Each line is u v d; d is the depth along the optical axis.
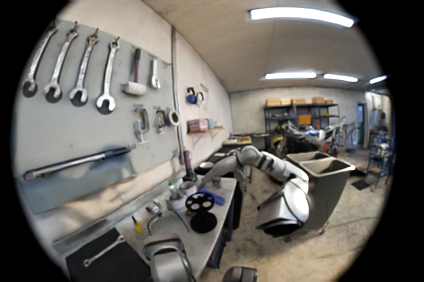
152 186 0.555
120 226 0.268
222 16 0.585
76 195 0.163
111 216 0.272
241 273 0.164
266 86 2.705
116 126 0.358
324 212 0.364
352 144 1.329
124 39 0.314
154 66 0.494
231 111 3.561
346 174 0.275
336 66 0.674
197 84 1.190
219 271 0.435
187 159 0.685
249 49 1.140
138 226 0.267
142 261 0.146
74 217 0.132
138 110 0.432
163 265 0.063
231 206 0.685
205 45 1.091
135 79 0.386
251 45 1.040
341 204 0.450
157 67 0.560
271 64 1.468
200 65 1.305
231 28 0.759
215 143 1.697
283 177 0.224
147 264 0.141
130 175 0.407
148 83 0.511
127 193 0.398
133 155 0.436
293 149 1.360
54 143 0.114
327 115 1.594
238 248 0.649
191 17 0.590
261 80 2.298
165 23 0.573
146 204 0.455
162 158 0.618
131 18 0.282
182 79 0.893
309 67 1.164
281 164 0.235
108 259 0.104
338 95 1.464
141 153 0.481
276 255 0.433
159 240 0.133
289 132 1.413
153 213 0.391
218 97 2.076
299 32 0.504
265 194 1.422
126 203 0.379
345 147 1.553
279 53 1.079
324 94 1.809
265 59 1.343
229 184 0.619
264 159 0.250
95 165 0.261
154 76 0.498
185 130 0.928
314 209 0.410
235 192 0.784
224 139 2.307
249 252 0.571
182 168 0.855
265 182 1.776
